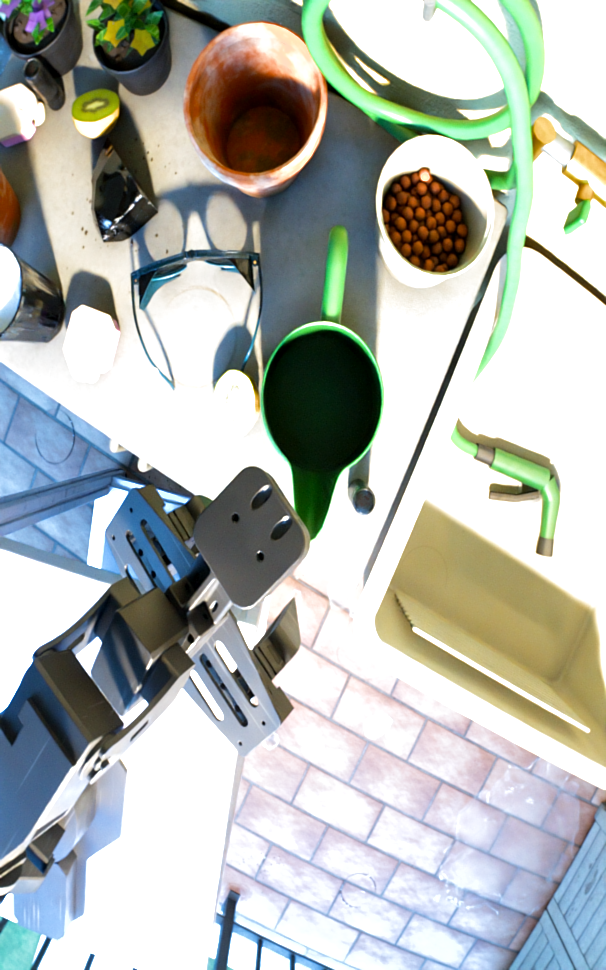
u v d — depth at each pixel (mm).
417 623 823
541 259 739
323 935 1669
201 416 683
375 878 1660
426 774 1644
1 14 971
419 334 682
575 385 978
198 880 732
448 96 575
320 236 675
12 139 644
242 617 753
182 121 664
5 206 605
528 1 362
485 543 1016
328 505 526
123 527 374
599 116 457
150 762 721
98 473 1416
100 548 1442
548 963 1485
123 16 542
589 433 1009
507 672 871
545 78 459
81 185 666
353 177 671
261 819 1643
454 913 1675
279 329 680
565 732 830
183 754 721
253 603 296
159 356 679
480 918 1677
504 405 1004
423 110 629
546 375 1002
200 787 724
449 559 1016
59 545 1592
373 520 693
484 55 481
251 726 355
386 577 757
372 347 682
